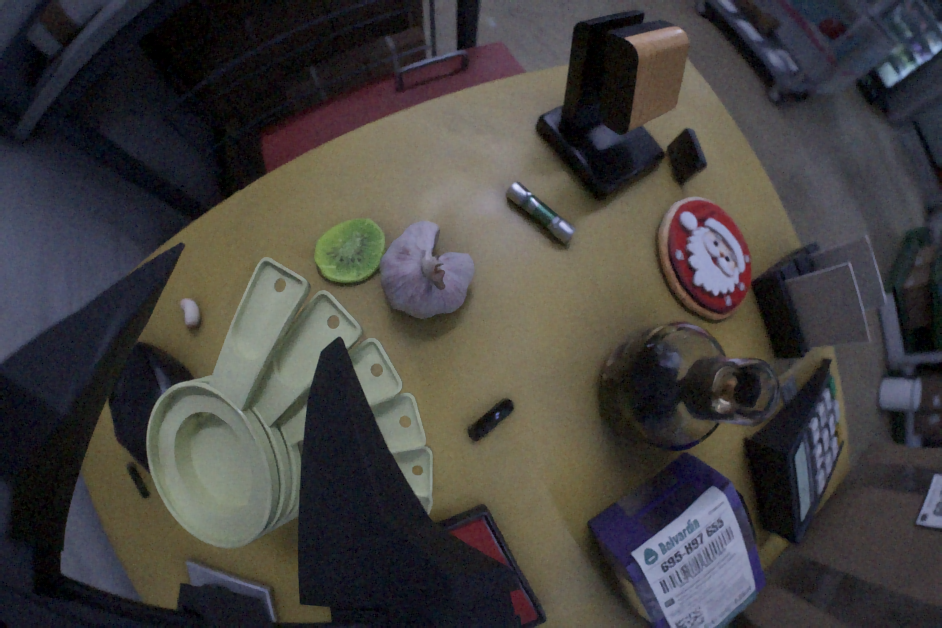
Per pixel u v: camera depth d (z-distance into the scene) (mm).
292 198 238
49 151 209
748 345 244
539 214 233
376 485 76
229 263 230
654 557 154
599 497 226
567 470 227
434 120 249
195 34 531
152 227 507
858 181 1189
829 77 909
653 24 144
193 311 215
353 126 458
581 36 159
